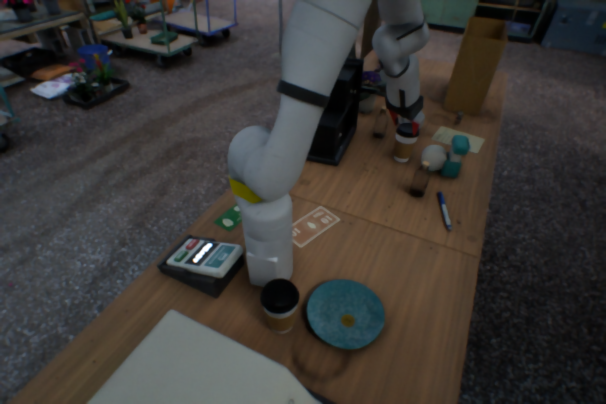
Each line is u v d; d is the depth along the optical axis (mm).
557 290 1825
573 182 2507
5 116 2634
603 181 2515
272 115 3146
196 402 351
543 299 1778
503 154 2755
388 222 864
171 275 723
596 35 4391
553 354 1572
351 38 454
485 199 935
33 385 570
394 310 684
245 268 752
